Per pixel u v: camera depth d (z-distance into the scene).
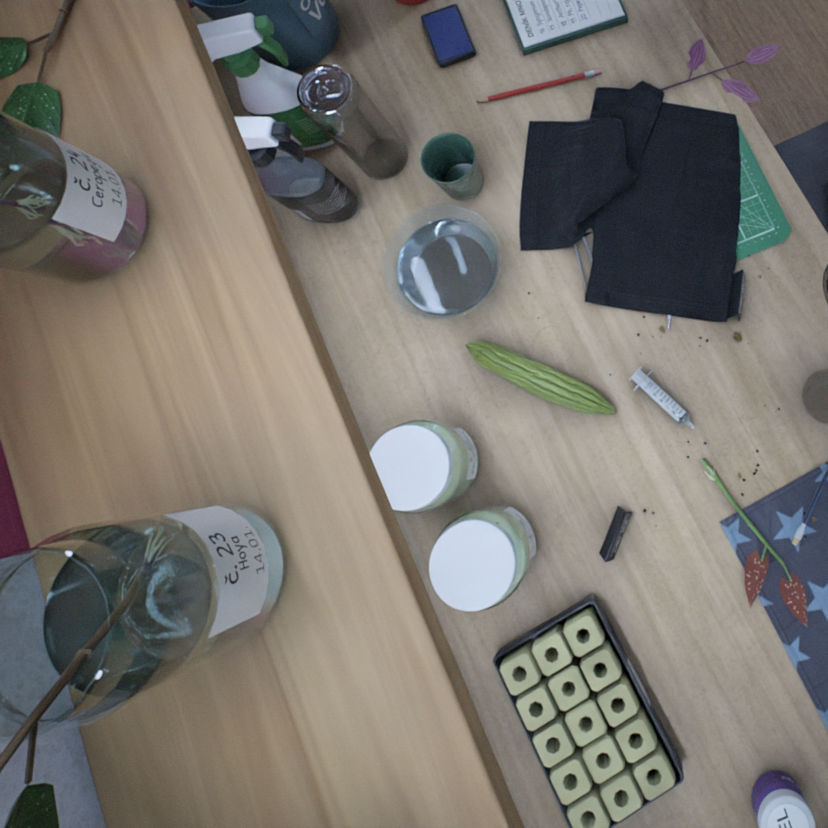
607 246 0.788
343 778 0.293
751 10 1.905
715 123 0.826
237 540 0.281
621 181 0.784
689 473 0.728
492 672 0.680
